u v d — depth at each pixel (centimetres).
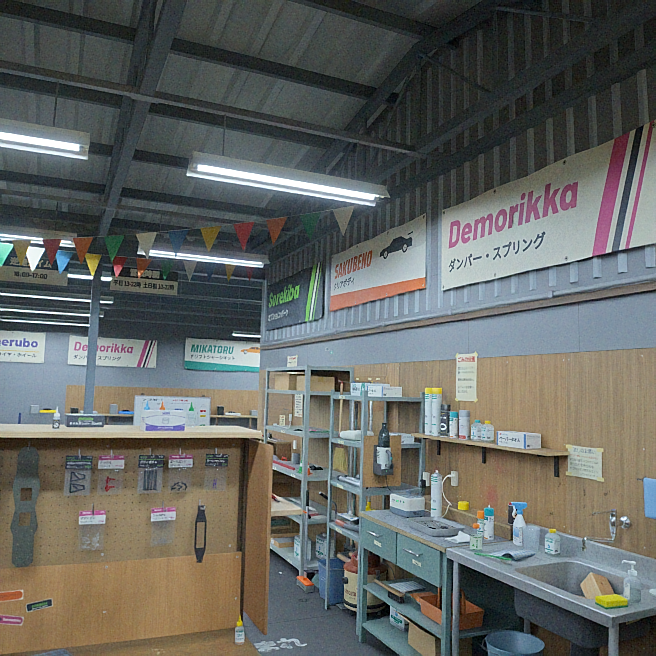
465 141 400.6
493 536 320.7
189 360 1723.8
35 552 185.1
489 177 377.3
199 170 353.4
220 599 207.3
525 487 329.9
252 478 210.2
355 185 379.4
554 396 315.4
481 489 363.8
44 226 693.4
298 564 505.7
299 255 671.8
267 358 754.0
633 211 273.1
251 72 460.8
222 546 209.2
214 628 205.6
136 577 196.7
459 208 399.1
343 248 569.9
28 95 465.9
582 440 296.1
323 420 585.0
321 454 583.9
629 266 277.8
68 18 384.7
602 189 289.7
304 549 498.9
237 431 205.1
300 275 659.9
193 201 647.2
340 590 446.5
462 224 393.9
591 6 307.3
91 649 185.5
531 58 347.6
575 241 304.9
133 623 195.0
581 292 303.4
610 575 263.1
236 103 498.2
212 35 413.8
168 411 197.7
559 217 315.4
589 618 217.7
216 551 208.2
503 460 347.9
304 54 443.6
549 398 318.5
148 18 358.0
